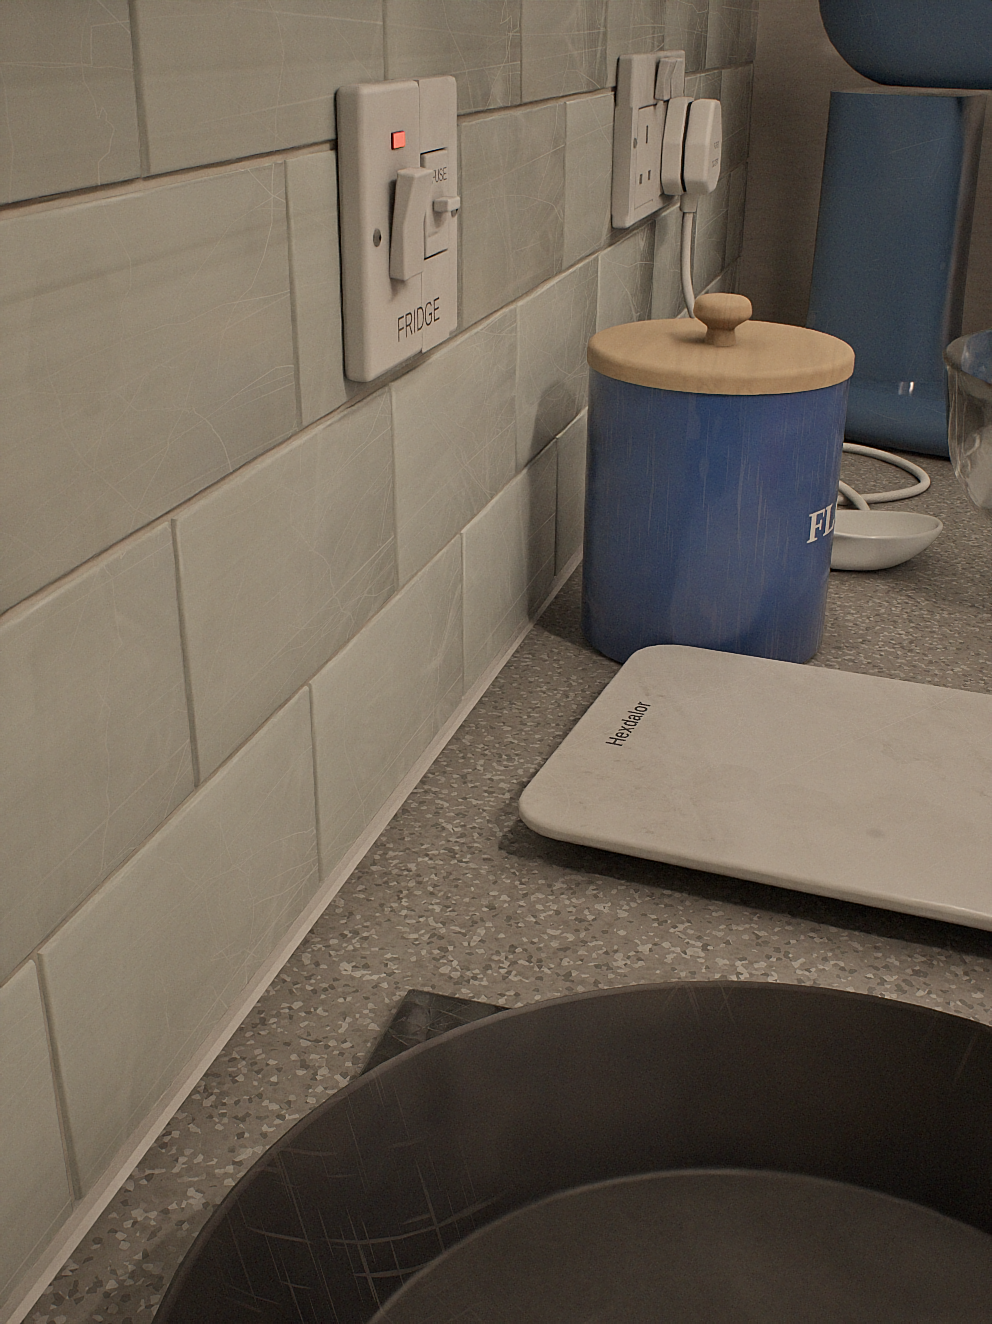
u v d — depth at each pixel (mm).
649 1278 329
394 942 467
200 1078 407
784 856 482
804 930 475
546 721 613
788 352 627
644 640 651
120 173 317
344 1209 319
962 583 765
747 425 601
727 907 487
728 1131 361
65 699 323
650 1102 360
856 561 769
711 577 629
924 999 442
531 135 614
